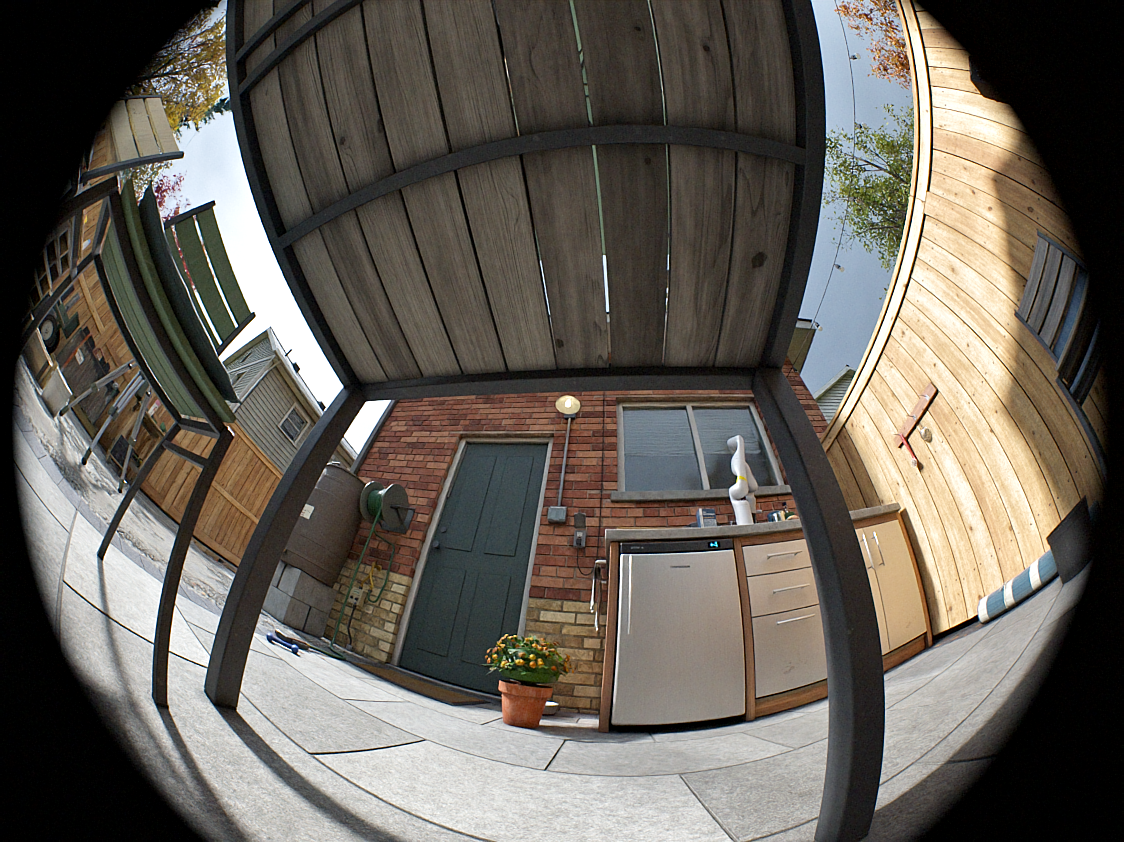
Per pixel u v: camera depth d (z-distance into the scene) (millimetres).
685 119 244
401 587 1899
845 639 180
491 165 315
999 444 409
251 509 3568
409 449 2851
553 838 155
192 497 232
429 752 391
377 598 1783
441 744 464
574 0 131
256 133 201
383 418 3152
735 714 744
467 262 422
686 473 3654
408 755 340
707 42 152
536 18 155
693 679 894
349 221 364
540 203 353
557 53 196
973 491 564
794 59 126
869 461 1498
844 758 90
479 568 2065
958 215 387
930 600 691
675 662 959
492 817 193
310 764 157
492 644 1671
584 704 1302
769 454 2348
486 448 2858
